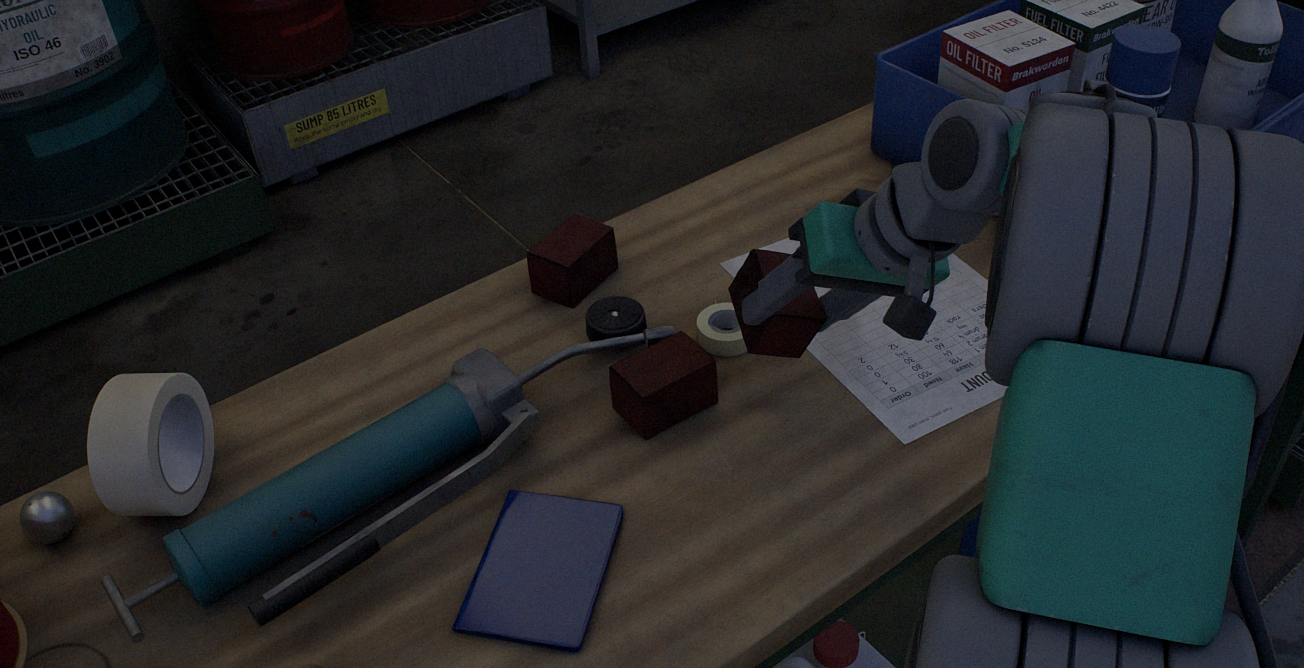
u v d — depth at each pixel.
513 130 3.158
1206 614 0.317
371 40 3.115
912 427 0.931
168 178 2.679
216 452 0.936
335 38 2.952
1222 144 0.333
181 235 2.610
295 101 2.853
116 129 2.506
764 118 3.158
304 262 2.710
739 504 0.875
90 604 0.816
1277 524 1.981
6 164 2.418
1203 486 0.321
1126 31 1.035
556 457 0.920
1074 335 0.337
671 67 3.418
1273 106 1.318
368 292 2.608
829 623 0.868
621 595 0.812
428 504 0.843
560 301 1.069
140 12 2.537
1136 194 0.325
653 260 1.121
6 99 2.319
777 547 0.841
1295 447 1.930
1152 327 0.328
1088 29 1.158
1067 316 0.334
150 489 0.815
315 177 3.012
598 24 3.310
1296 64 1.301
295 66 2.901
